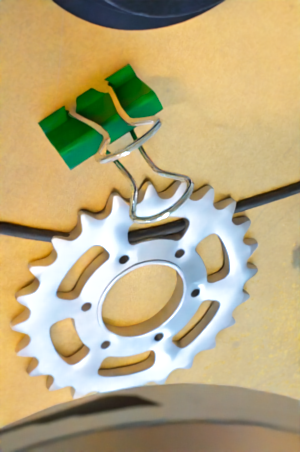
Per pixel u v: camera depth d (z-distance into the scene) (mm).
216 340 316
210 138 271
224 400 128
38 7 229
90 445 82
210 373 323
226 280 297
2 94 237
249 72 264
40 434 87
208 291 296
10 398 292
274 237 301
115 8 205
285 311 321
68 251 266
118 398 96
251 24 256
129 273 285
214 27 252
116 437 83
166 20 216
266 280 310
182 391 132
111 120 236
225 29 254
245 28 256
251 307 314
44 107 244
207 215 279
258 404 128
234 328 316
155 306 296
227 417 86
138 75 250
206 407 88
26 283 271
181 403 127
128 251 274
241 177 283
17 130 244
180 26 248
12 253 264
